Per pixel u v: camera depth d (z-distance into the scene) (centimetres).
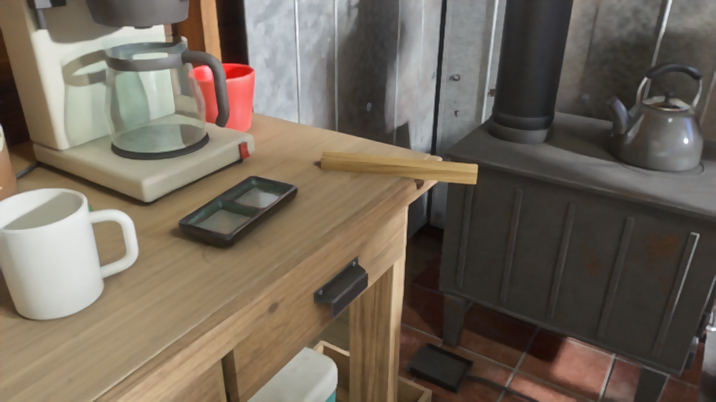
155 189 70.4
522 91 136.9
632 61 170.3
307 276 62.2
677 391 147.9
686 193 118.1
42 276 49.4
